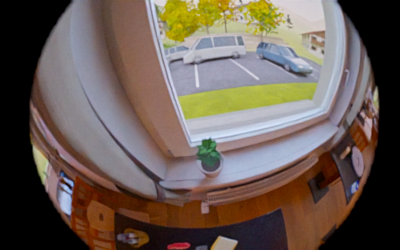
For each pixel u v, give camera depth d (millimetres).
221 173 455
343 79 277
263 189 539
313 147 414
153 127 403
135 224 365
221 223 814
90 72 142
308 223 366
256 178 622
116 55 210
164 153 532
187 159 535
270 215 365
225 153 533
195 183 433
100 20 113
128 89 287
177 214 941
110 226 325
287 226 518
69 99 57
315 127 508
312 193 683
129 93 296
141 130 370
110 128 213
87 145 87
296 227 433
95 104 167
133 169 207
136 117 350
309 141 453
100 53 164
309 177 893
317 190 665
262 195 980
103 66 186
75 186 350
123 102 283
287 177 556
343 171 257
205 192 714
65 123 50
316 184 742
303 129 530
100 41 150
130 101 316
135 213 611
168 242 299
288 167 661
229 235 330
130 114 315
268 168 423
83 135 82
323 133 448
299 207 646
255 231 312
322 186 611
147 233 329
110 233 430
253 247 223
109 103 219
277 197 893
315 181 785
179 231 371
